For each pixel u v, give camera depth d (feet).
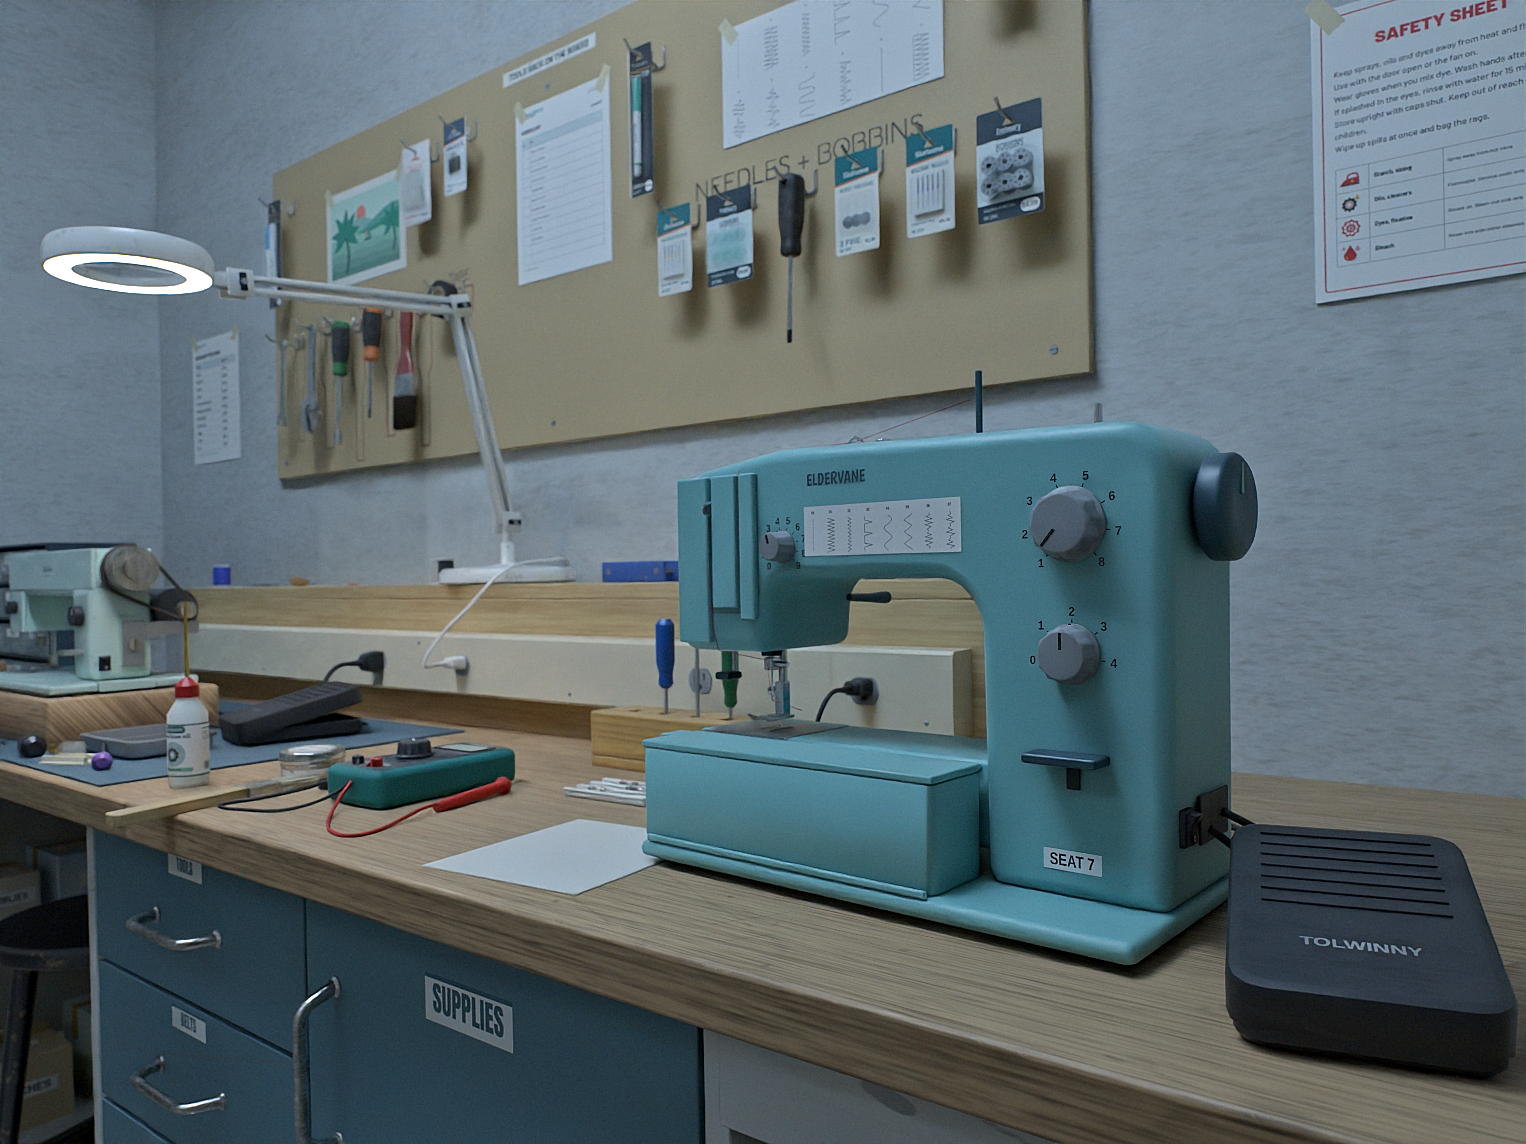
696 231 5.003
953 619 3.533
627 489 5.380
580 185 5.469
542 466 5.769
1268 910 1.693
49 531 7.964
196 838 3.142
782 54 4.676
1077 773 2.050
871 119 4.411
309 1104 2.979
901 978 1.841
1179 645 1.978
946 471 2.237
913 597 3.624
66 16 8.075
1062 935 1.895
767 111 4.731
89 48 8.197
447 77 6.226
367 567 6.808
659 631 3.845
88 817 3.629
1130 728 1.990
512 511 5.376
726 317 4.900
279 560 7.475
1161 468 1.953
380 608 5.555
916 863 2.111
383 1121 2.747
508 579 5.068
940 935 2.054
